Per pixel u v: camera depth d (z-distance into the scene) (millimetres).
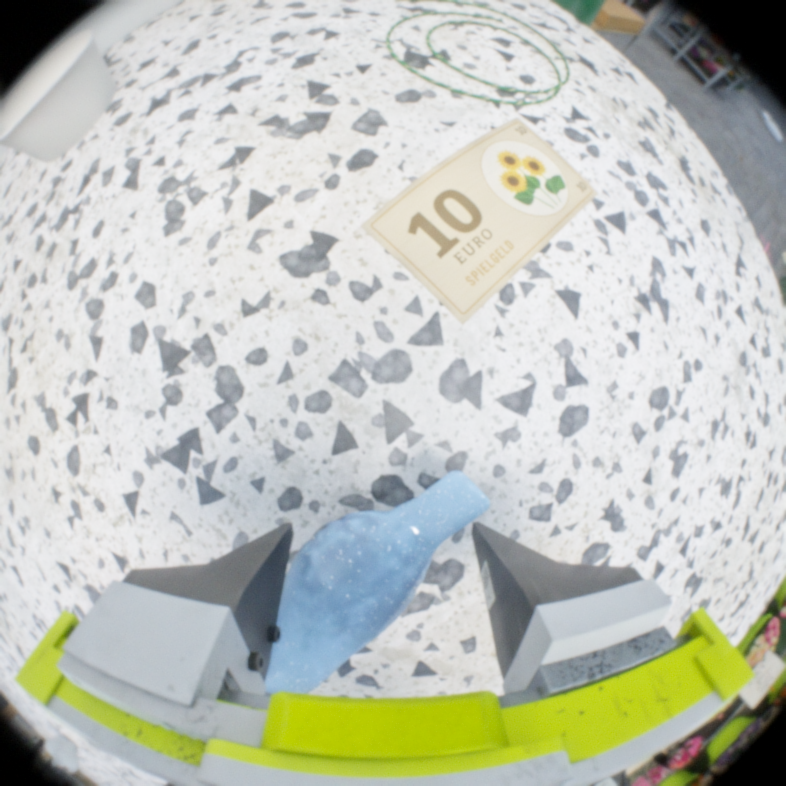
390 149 146
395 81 144
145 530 148
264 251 146
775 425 169
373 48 141
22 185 128
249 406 149
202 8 127
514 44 145
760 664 804
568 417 156
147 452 147
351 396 151
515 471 156
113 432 145
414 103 145
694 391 161
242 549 99
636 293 156
